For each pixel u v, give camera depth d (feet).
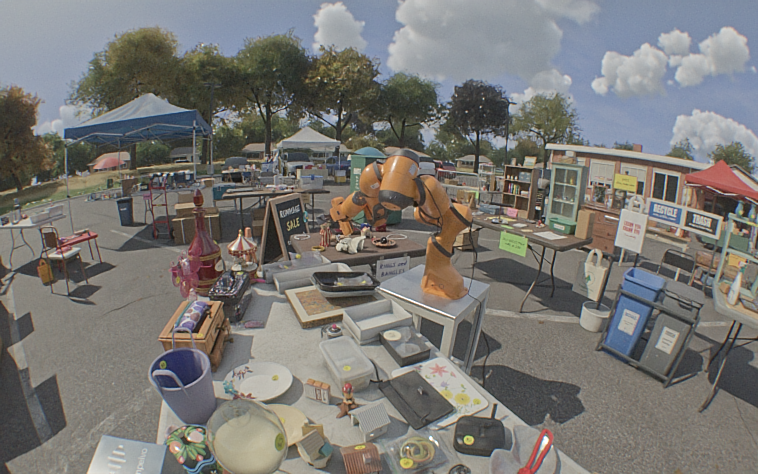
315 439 1.225
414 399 1.795
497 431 1.418
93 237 8.359
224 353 2.201
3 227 5.483
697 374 3.417
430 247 3.883
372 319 2.958
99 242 11.729
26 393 1.915
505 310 7.856
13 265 6.361
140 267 9.211
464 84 120.276
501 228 7.954
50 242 5.394
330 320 2.892
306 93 96.800
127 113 12.796
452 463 1.316
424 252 5.649
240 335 2.508
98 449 0.429
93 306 5.797
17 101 24.893
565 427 3.508
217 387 1.783
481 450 1.321
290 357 2.290
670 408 2.952
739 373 2.542
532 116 101.134
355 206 3.954
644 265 11.581
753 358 2.579
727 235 3.063
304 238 5.942
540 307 7.934
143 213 20.487
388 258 5.265
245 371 1.957
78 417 2.353
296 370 2.133
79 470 1.477
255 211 15.346
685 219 4.124
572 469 1.081
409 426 1.632
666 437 2.382
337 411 1.744
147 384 3.871
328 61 88.295
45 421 1.768
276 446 0.736
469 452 1.354
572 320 7.018
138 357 4.503
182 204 12.656
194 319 1.965
